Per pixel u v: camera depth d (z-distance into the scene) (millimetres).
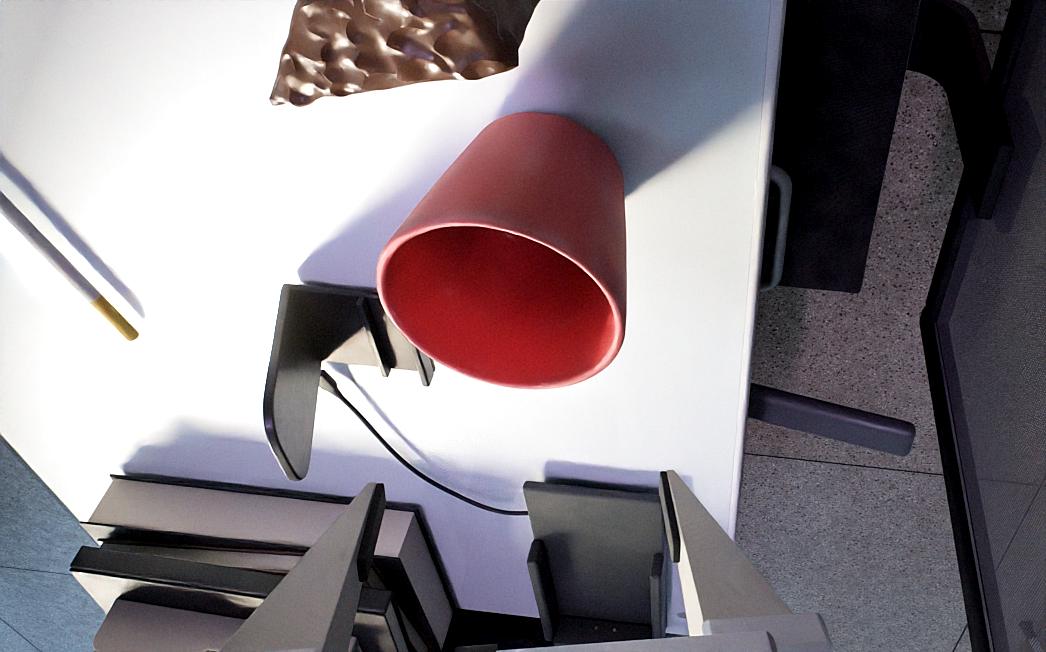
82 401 694
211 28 443
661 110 451
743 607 214
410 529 743
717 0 406
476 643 901
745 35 417
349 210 521
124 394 681
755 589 220
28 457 764
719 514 718
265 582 708
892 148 1370
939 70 841
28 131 503
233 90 468
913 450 1910
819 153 820
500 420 656
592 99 450
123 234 555
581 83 444
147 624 721
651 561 746
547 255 494
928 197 1430
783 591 2418
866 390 1785
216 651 725
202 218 538
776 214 612
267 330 608
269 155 497
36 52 464
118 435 724
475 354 454
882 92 769
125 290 593
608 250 408
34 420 720
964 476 778
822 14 723
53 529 2595
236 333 614
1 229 563
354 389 646
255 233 542
